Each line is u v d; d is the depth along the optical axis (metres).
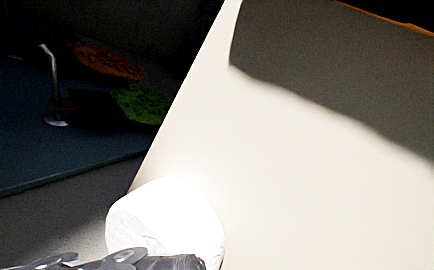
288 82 0.082
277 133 0.090
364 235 0.077
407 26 0.054
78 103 0.224
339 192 0.079
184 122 0.124
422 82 0.060
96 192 0.194
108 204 0.192
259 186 0.101
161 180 0.133
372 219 0.075
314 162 0.083
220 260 0.114
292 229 0.095
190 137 0.123
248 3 0.086
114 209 0.109
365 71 0.067
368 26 0.064
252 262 0.114
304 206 0.089
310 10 0.073
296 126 0.084
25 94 0.223
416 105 0.061
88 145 0.219
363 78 0.068
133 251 0.051
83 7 0.524
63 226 0.154
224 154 0.110
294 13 0.076
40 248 0.135
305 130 0.082
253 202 0.105
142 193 0.111
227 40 0.095
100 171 0.218
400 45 0.061
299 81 0.080
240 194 0.109
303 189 0.088
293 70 0.080
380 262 0.076
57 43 0.301
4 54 0.257
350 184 0.077
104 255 0.155
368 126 0.070
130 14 0.639
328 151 0.079
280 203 0.096
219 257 0.110
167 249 0.083
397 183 0.068
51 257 0.052
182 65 1.084
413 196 0.066
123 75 0.383
